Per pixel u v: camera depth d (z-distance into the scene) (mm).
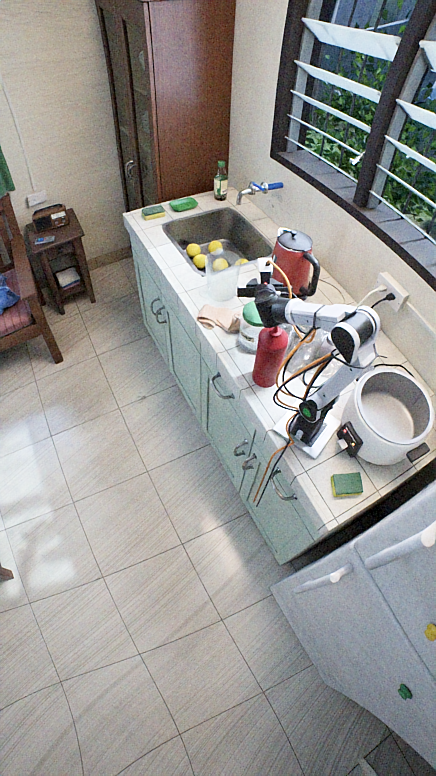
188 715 1293
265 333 1015
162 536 1752
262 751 1219
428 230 1046
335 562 798
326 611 971
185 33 1142
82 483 1887
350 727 1255
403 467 1015
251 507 1677
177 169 1653
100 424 2067
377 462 987
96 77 1642
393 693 719
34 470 1918
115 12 1260
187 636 1498
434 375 1124
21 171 1883
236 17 1167
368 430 919
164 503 1838
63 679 1358
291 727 1260
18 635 1452
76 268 2534
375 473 1009
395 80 798
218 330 1280
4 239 2052
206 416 1764
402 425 1030
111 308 2523
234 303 1347
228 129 1567
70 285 2425
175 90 1307
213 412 1655
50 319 2484
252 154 1527
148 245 1532
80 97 1691
